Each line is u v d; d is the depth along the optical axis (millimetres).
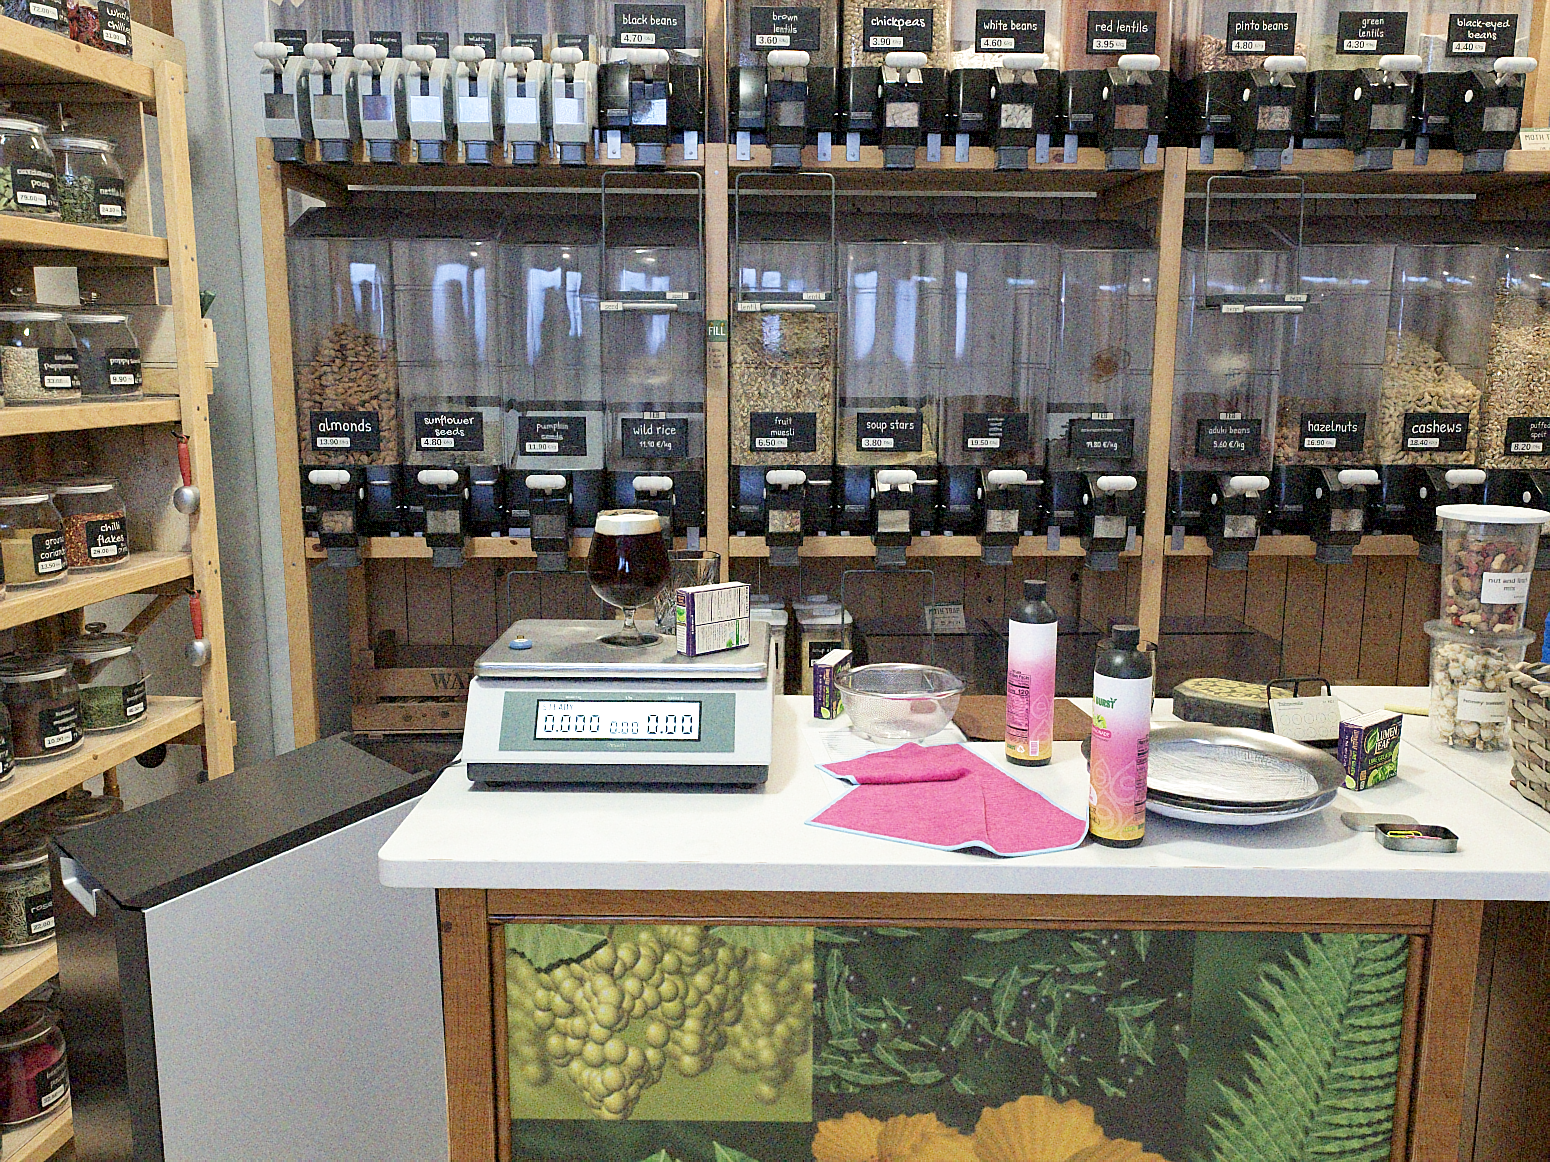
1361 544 2666
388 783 1702
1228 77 2464
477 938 1241
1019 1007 1263
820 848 1212
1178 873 1176
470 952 1243
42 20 1830
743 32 2417
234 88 2808
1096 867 1177
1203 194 3604
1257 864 1180
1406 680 3205
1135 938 1248
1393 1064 1267
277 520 2969
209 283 2759
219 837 1597
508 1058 1279
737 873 1183
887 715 1503
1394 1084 1271
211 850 1564
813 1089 1282
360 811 1652
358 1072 1698
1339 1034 1262
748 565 3086
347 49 2388
